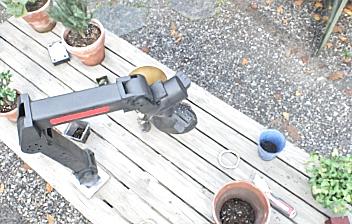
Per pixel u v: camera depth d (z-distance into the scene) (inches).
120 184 42.05
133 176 42.49
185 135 45.01
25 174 76.75
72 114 27.45
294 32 94.46
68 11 41.52
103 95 28.06
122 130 45.83
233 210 38.08
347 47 90.90
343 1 71.70
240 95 84.81
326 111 81.41
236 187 36.87
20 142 27.79
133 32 97.09
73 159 34.14
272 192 40.66
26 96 27.17
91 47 46.51
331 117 80.66
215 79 87.50
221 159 43.07
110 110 28.86
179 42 94.58
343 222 36.64
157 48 93.92
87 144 45.02
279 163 42.44
